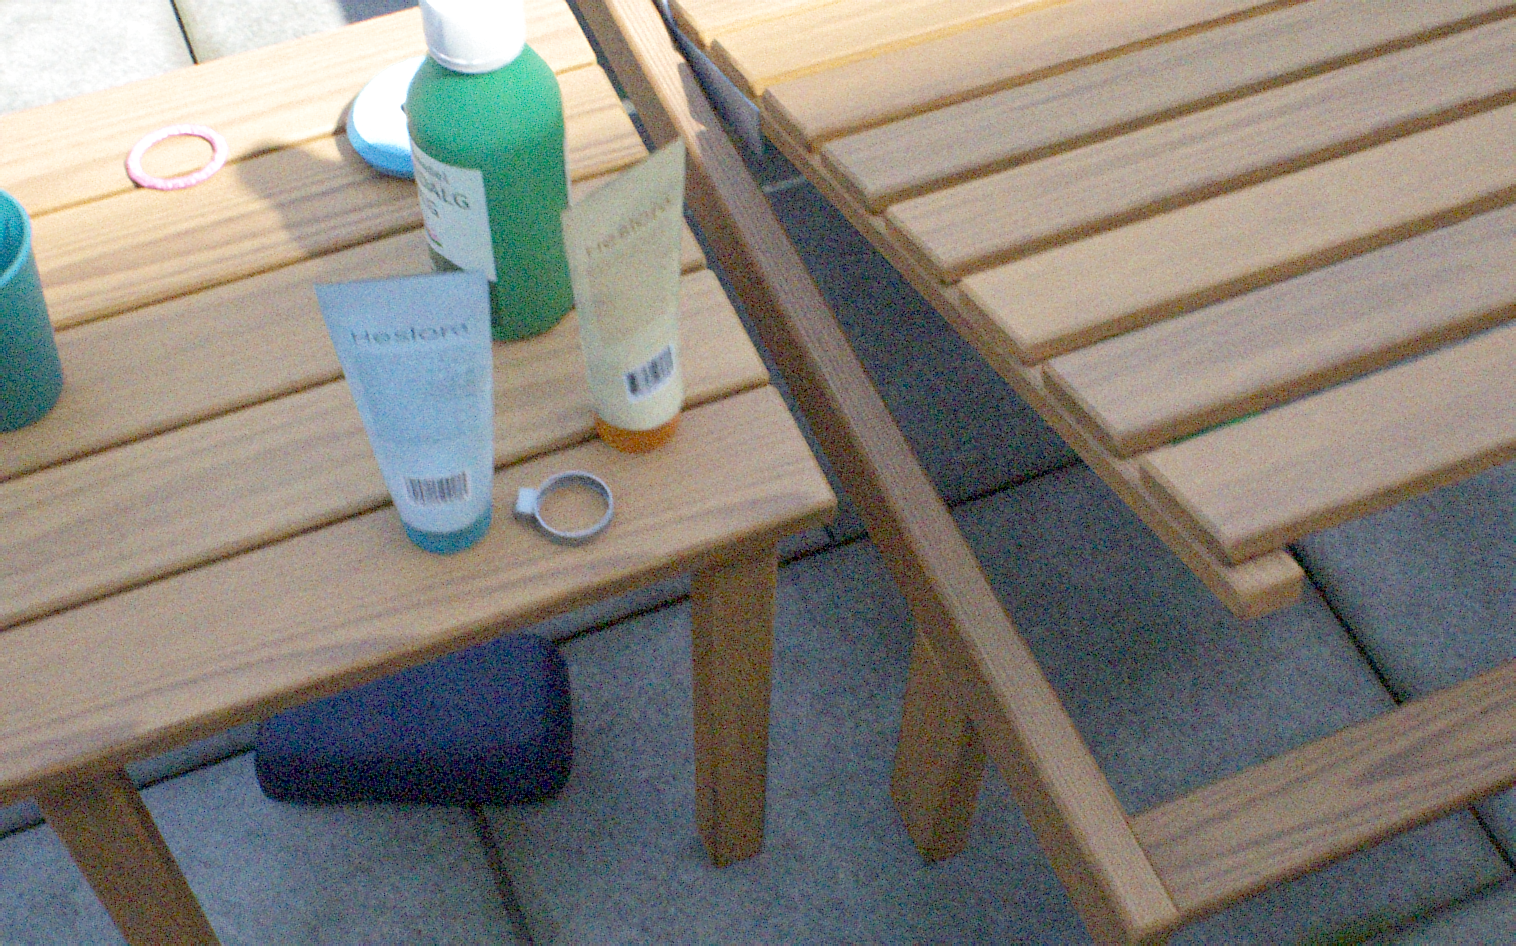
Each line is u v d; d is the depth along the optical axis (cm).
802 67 120.2
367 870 124.6
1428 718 105.0
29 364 89.5
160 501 90.3
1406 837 127.6
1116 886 95.2
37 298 88.0
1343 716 132.7
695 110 125.8
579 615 135.9
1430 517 142.5
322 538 89.4
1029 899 124.4
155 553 88.7
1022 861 125.9
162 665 85.3
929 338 151.3
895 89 115.7
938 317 152.5
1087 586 138.3
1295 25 116.8
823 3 128.3
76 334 96.0
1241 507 81.1
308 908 123.0
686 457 92.5
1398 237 98.6
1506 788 104.2
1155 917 94.4
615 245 82.4
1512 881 127.2
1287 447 84.0
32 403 91.5
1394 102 107.8
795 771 129.3
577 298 83.2
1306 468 82.7
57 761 82.5
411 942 121.8
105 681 84.8
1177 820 101.2
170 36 169.0
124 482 90.9
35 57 167.1
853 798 128.3
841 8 125.9
